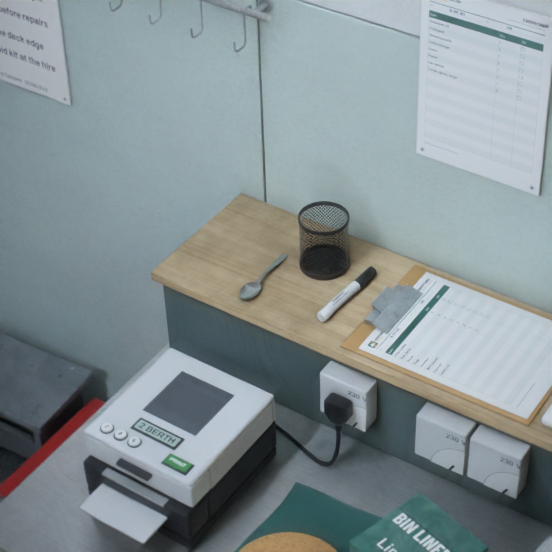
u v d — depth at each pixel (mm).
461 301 2196
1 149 2766
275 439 2164
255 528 2081
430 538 1812
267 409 2104
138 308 2794
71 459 2190
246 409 2084
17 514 2098
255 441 2109
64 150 2652
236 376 2311
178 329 2330
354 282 2213
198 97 2367
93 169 2633
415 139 2149
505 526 2082
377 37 2082
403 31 2057
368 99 2158
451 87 2046
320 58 2167
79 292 2882
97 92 2507
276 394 2277
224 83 2314
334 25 2116
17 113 2673
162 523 2013
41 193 2769
